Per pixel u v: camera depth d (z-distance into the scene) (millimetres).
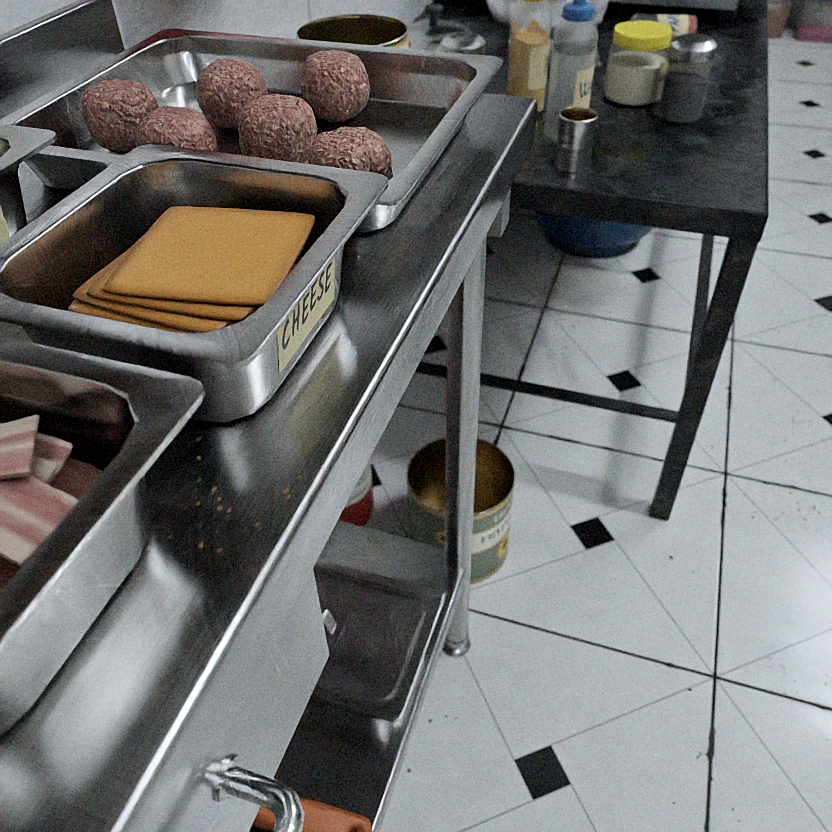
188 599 300
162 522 329
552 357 1772
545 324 1867
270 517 329
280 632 363
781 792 1059
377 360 406
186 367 338
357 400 383
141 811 246
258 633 309
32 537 269
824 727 1124
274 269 384
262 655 318
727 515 1419
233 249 399
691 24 1358
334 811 804
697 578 1319
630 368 1737
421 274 467
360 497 1347
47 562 234
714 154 1104
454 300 765
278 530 324
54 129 590
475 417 878
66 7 698
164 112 536
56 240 394
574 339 1820
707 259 1658
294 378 397
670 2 1542
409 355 440
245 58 692
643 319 1873
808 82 2990
